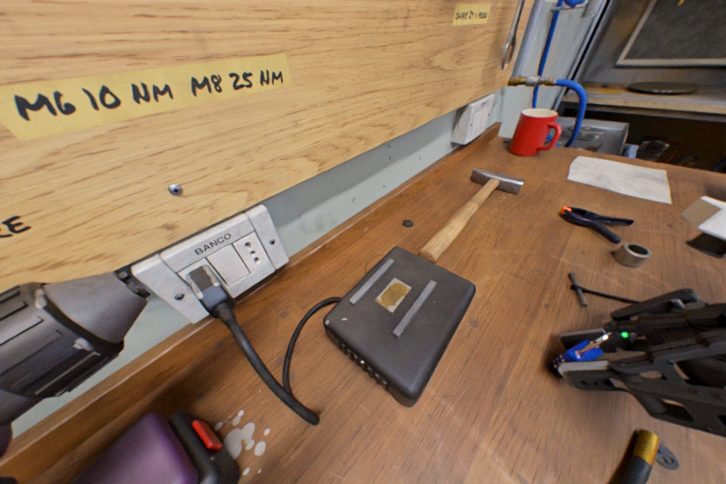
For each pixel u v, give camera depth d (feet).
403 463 0.619
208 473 0.527
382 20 0.779
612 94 3.738
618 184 1.543
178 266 0.629
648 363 0.539
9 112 0.365
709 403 0.420
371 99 0.896
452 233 1.191
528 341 0.832
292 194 0.932
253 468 0.632
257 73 0.584
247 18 0.525
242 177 0.670
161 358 0.764
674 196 1.409
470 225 1.339
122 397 0.726
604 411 0.671
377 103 0.928
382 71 0.875
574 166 1.772
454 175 1.806
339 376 0.789
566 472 0.586
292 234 1.025
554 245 1.175
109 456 0.488
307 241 1.113
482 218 1.380
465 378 0.758
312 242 1.128
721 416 0.427
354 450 0.645
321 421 0.700
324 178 1.018
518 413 0.681
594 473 0.581
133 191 0.512
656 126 4.653
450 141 1.775
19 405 0.262
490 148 2.150
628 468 0.564
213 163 0.601
